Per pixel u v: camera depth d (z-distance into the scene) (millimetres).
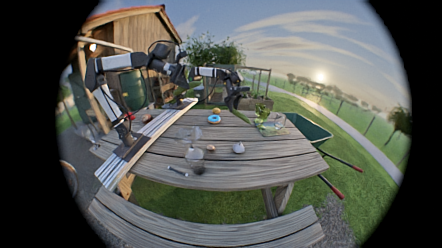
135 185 672
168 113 700
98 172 152
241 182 334
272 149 501
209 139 544
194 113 814
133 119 639
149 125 531
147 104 1699
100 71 137
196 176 337
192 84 424
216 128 645
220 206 733
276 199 476
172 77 347
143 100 1539
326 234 320
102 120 839
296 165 400
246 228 333
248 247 240
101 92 167
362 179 656
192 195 791
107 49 709
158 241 183
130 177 474
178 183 296
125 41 951
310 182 913
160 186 782
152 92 2318
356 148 1342
